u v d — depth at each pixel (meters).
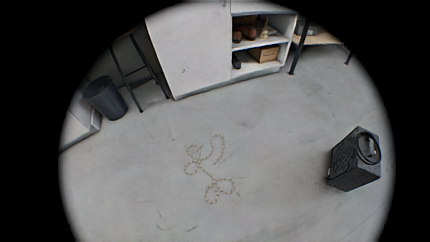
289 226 0.858
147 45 1.166
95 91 1.070
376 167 0.676
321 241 0.816
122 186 0.971
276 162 1.024
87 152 1.087
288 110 1.210
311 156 1.038
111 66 1.165
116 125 1.185
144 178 0.992
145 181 0.983
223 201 0.924
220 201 0.924
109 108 1.073
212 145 1.078
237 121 1.169
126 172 1.011
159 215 0.895
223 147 1.069
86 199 0.932
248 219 0.880
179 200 0.931
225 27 0.833
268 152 1.056
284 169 1.002
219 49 0.953
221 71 1.117
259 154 1.051
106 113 1.102
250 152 1.058
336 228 0.841
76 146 1.116
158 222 0.878
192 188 0.960
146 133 1.141
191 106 1.241
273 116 1.185
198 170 1.009
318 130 1.128
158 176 0.996
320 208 0.894
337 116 1.187
